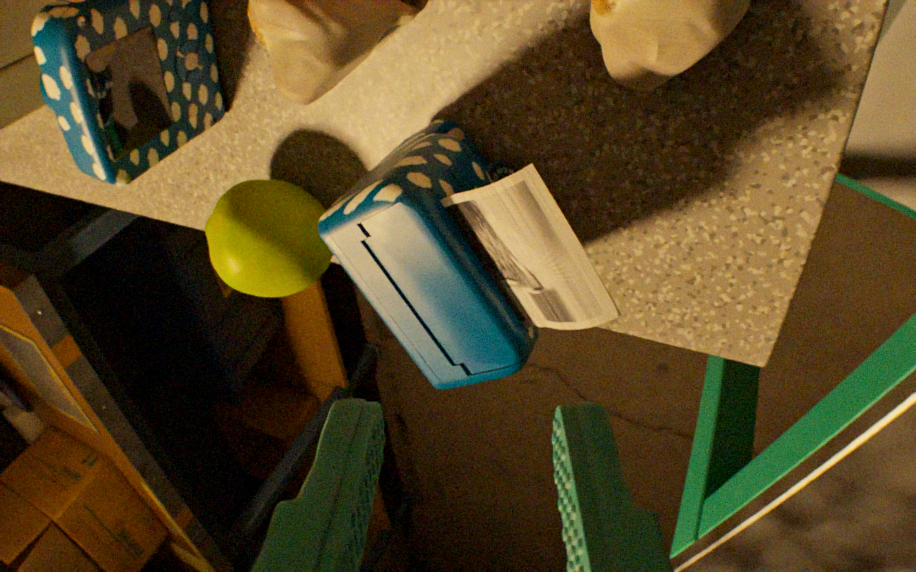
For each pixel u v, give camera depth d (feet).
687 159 0.767
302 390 6.735
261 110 1.059
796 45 0.620
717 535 1.164
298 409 6.524
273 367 6.713
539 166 0.879
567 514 0.371
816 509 0.962
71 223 4.671
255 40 0.965
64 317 3.169
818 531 0.993
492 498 7.694
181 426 7.411
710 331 0.918
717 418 1.515
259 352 5.588
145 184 1.380
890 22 2.016
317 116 1.010
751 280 0.830
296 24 0.714
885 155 2.283
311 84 0.765
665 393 5.169
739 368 1.650
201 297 4.696
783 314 0.838
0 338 3.352
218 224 1.001
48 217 5.201
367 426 0.416
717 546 1.153
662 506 6.205
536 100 0.815
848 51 0.597
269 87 1.017
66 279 5.512
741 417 1.530
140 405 6.449
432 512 8.767
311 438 5.807
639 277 0.919
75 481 3.722
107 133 0.855
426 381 6.684
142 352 5.600
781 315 0.840
